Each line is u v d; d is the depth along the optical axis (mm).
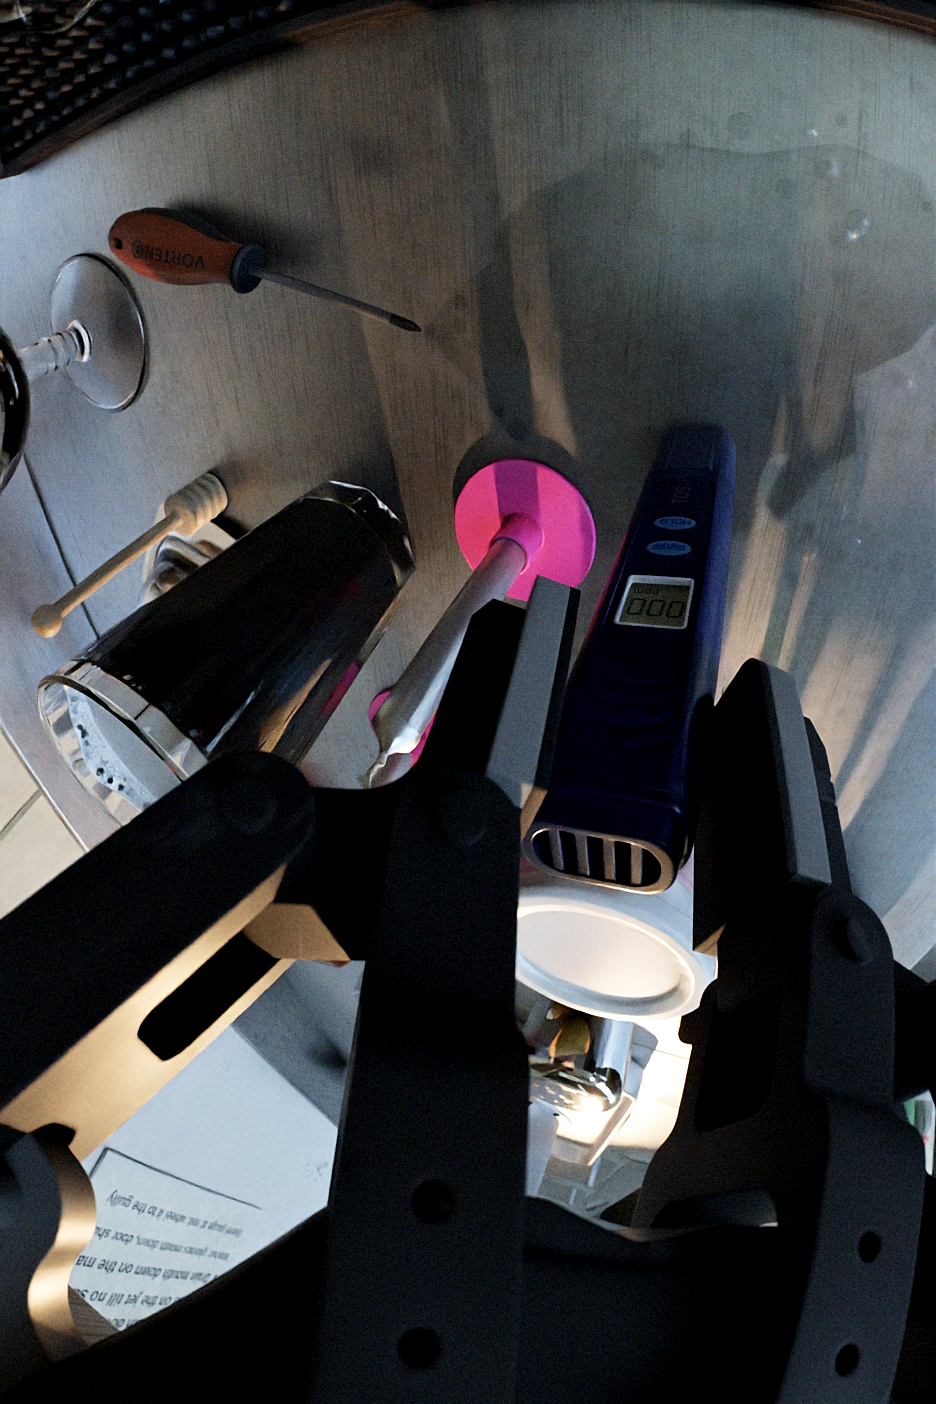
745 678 88
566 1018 372
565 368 183
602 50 120
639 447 190
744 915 68
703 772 84
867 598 187
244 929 55
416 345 197
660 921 176
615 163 139
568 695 94
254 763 54
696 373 168
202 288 210
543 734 66
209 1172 661
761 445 173
